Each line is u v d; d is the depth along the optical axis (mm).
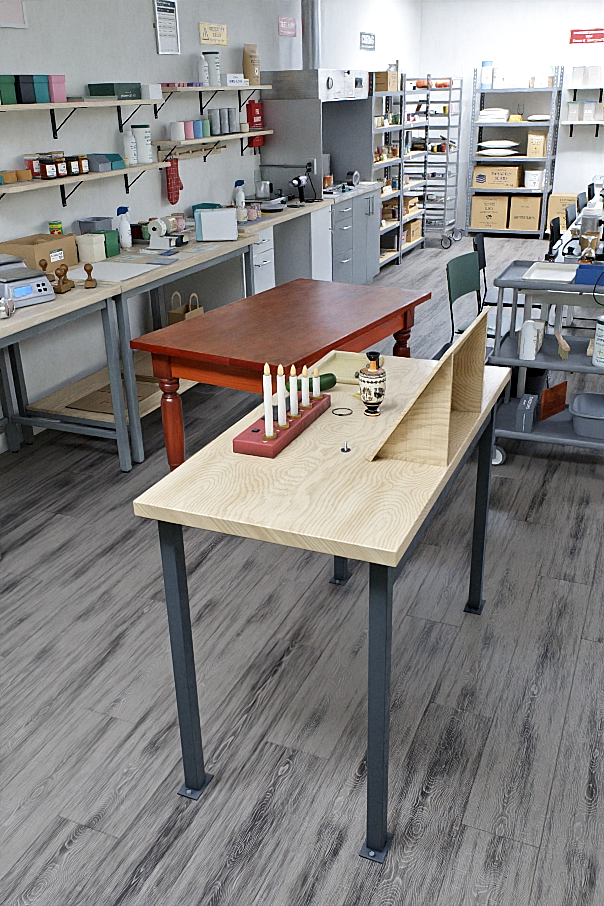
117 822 2073
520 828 2026
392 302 3769
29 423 4111
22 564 3225
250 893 1881
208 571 3145
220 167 5885
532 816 2058
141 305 5222
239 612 2893
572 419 4013
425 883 1893
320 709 2431
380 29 8453
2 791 2175
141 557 3252
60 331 4544
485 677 2544
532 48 9291
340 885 1894
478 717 2384
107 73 4606
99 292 3526
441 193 10290
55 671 2622
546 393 3964
